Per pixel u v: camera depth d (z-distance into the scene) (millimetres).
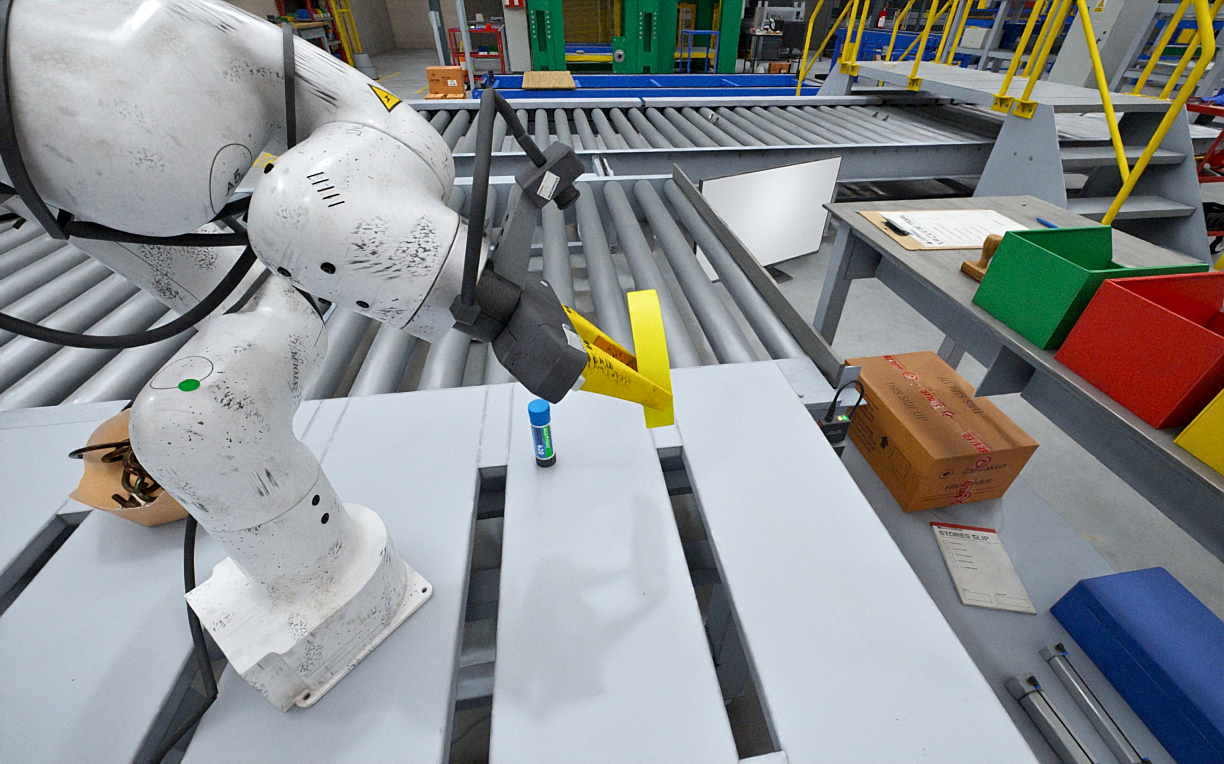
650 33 8683
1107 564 1140
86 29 199
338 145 243
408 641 451
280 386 342
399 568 471
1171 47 4853
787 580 504
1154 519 1514
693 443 658
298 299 396
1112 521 1506
